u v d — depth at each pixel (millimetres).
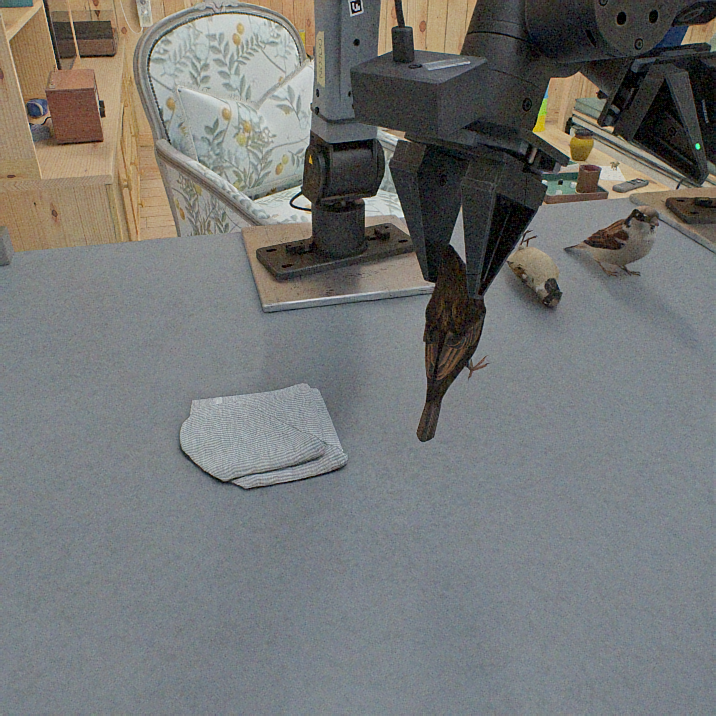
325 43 655
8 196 1842
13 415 579
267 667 390
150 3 3781
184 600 427
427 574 446
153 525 479
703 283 800
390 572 447
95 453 540
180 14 2027
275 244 851
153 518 484
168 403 596
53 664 390
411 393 612
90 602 425
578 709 372
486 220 430
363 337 691
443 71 364
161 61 2011
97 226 1950
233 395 607
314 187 751
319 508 494
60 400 597
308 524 481
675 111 595
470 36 433
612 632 412
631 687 383
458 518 488
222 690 379
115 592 432
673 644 406
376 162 737
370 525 481
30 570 445
